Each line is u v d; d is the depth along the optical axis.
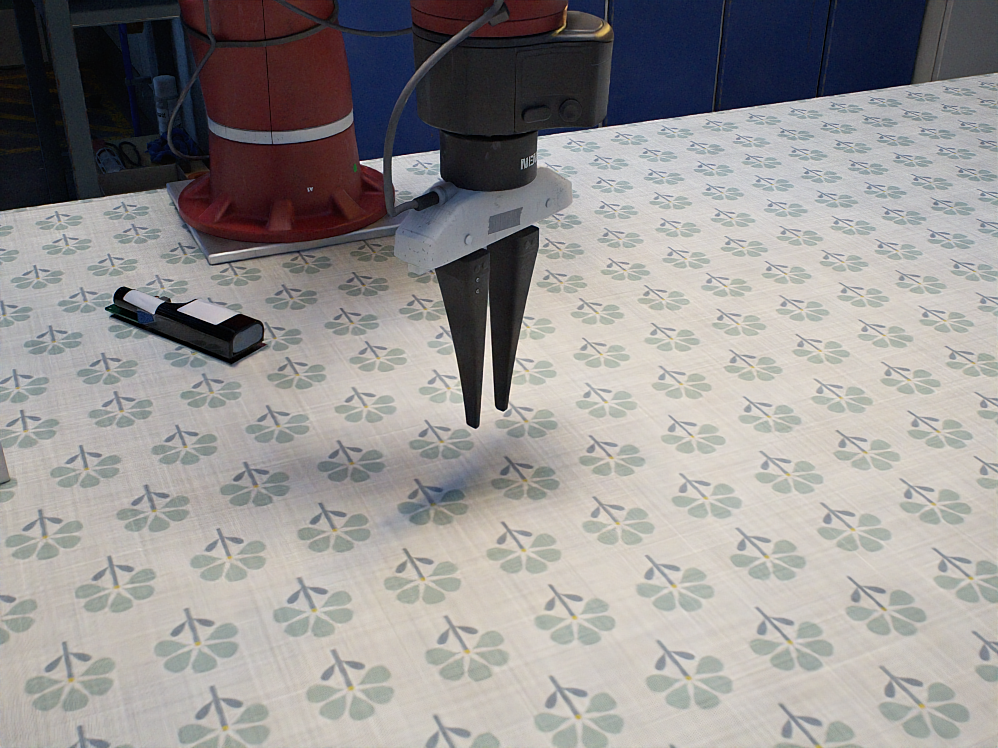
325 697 0.567
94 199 1.154
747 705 0.565
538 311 0.942
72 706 0.561
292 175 1.041
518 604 0.628
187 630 0.608
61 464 0.743
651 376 0.850
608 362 0.868
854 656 0.595
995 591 0.641
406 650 0.596
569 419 0.796
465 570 0.653
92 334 0.900
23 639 0.601
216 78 1.007
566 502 0.711
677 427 0.788
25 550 0.666
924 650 0.600
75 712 0.557
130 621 0.614
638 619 0.619
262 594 0.634
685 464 0.749
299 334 0.903
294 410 0.803
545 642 0.603
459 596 0.634
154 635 0.605
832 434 0.782
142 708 0.560
